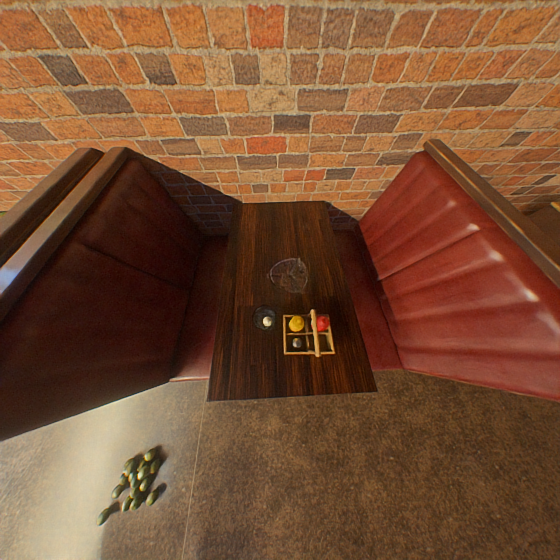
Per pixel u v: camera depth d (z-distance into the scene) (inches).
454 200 24.09
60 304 17.51
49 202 22.12
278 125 26.26
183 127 25.91
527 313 17.28
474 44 19.73
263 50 19.39
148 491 36.76
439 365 25.74
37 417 15.36
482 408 43.86
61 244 19.45
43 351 16.06
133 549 33.00
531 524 34.49
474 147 30.90
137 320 26.03
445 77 22.18
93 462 38.98
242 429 41.83
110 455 39.55
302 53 19.74
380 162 32.73
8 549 33.01
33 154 28.44
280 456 39.45
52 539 33.60
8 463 38.91
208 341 35.76
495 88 23.44
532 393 17.11
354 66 20.89
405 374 47.67
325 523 34.57
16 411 14.26
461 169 24.37
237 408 43.89
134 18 17.11
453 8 17.45
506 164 34.43
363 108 24.80
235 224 36.89
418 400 44.71
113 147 27.67
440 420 42.67
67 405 17.38
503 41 19.62
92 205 22.87
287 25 17.92
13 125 24.69
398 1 16.94
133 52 19.08
